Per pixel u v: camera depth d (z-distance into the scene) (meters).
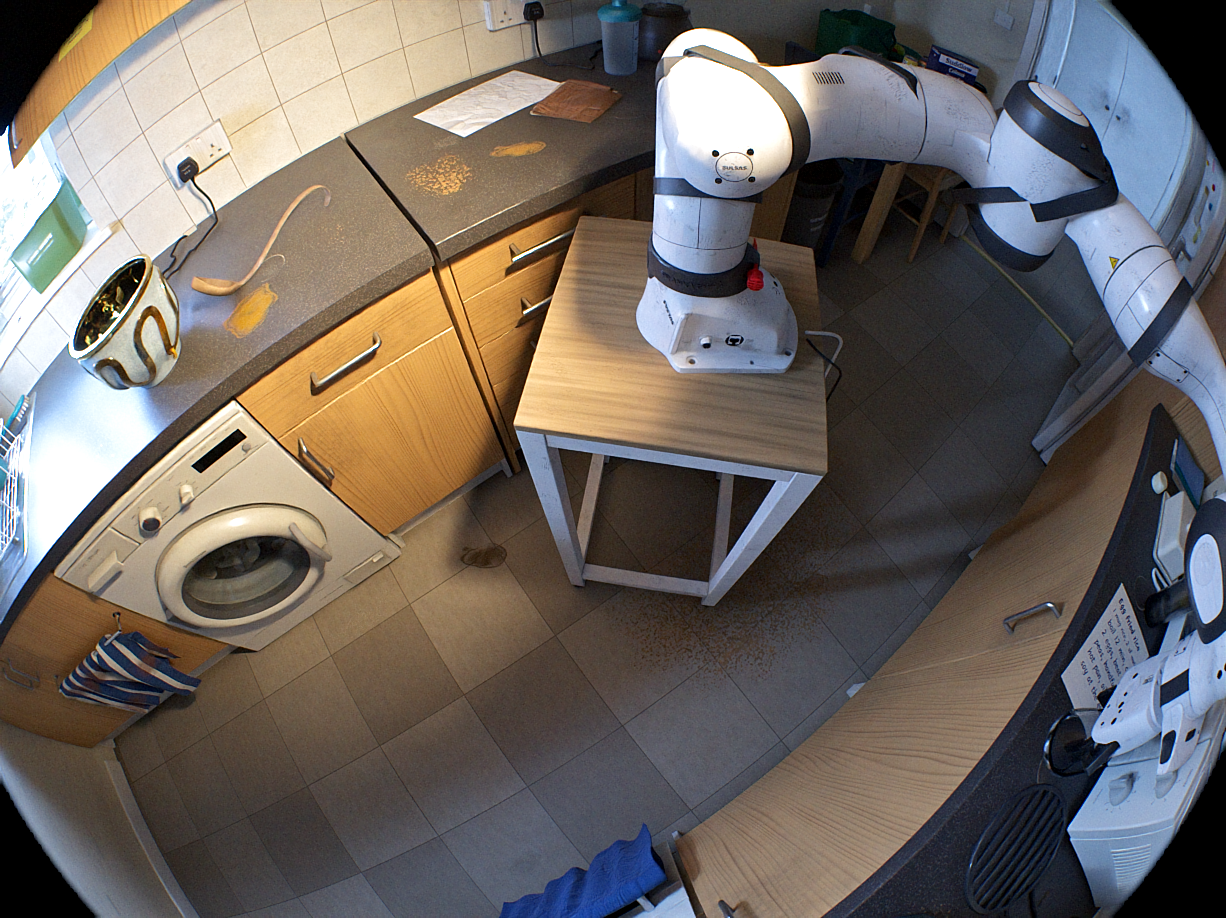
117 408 0.654
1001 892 0.308
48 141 0.425
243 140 0.811
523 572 1.453
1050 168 0.277
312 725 1.247
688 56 0.377
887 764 0.645
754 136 0.339
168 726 1.192
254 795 1.127
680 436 0.637
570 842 1.122
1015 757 0.403
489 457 1.384
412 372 0.969
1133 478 0.576
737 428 0.640
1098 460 0.825
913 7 1.381
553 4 0.980
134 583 0.780
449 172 0.844
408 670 1.331
